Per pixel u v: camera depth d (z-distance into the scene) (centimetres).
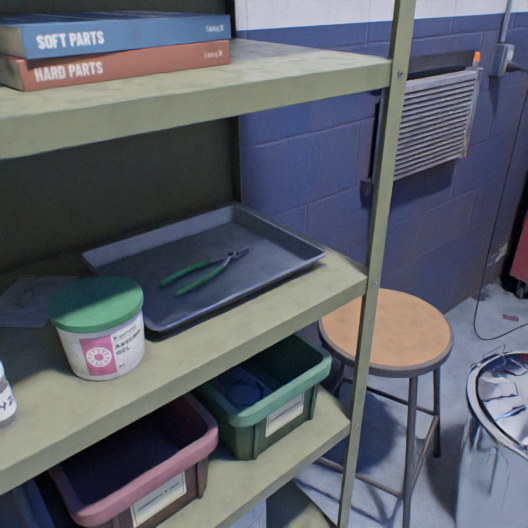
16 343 70.6
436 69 154.2
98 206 96.1
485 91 179.5
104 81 54.4
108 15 61.9
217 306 76.4
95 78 53.5
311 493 151.9
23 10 75.6
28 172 85.1
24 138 41.4
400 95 72.3
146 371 65.6
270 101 57.2
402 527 131.2
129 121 46.9
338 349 118.9
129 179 98.3
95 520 70.8
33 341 71.0
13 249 88.5
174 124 50.1
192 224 101.2
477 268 239.8
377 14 127.7
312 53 76.6
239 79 55.6
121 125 46.5
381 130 77.9
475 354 209.0
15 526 84.6
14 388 62.8
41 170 86.5
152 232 96.0
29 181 85.8
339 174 142.5
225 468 95.1
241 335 72.3
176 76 57.4
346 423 104.9
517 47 182.7
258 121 115.3
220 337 71.9
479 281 248.2
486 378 127.2
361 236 162.3
